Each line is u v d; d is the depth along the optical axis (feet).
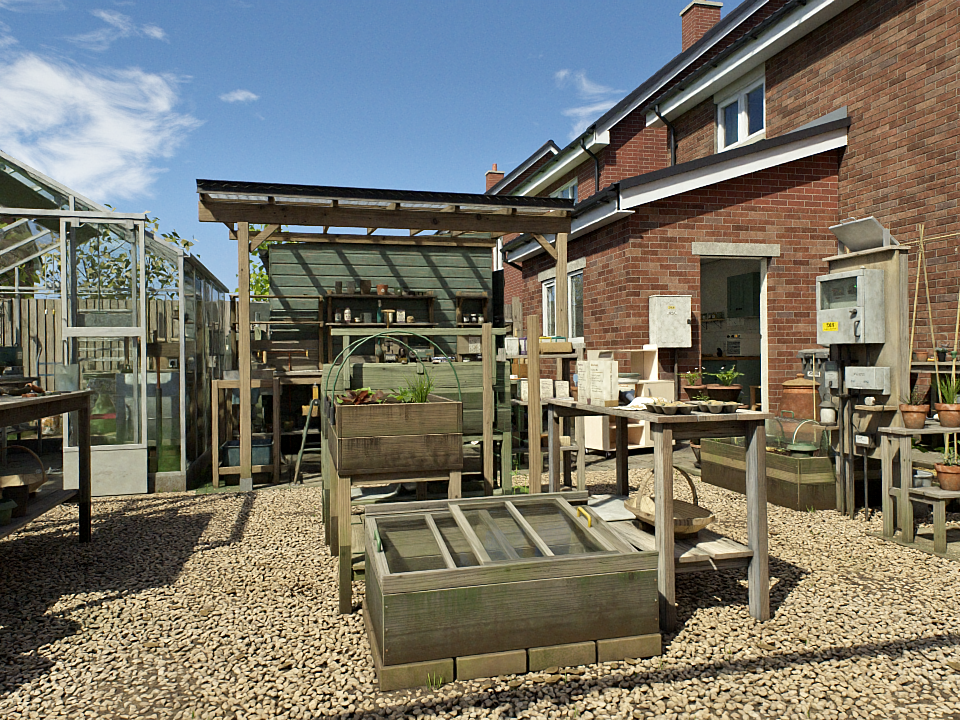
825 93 27.852
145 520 13.920
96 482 16.342
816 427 13.830
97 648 7.810
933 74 23.246
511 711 6.271
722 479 16.421
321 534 12.793
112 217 16.412
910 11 24.102
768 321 26.766
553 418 11.504
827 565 10.486
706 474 17.061
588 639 7.238
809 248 26.927
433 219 18.051
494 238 27.081
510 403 12.673
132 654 7.629
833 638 7.829
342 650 7.648
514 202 18.390
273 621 8.528
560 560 7.141
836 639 7.805
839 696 6.558
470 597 6.929
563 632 7.172
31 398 10.043
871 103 25.683
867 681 6.851
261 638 7.954
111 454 16.421
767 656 7.347
